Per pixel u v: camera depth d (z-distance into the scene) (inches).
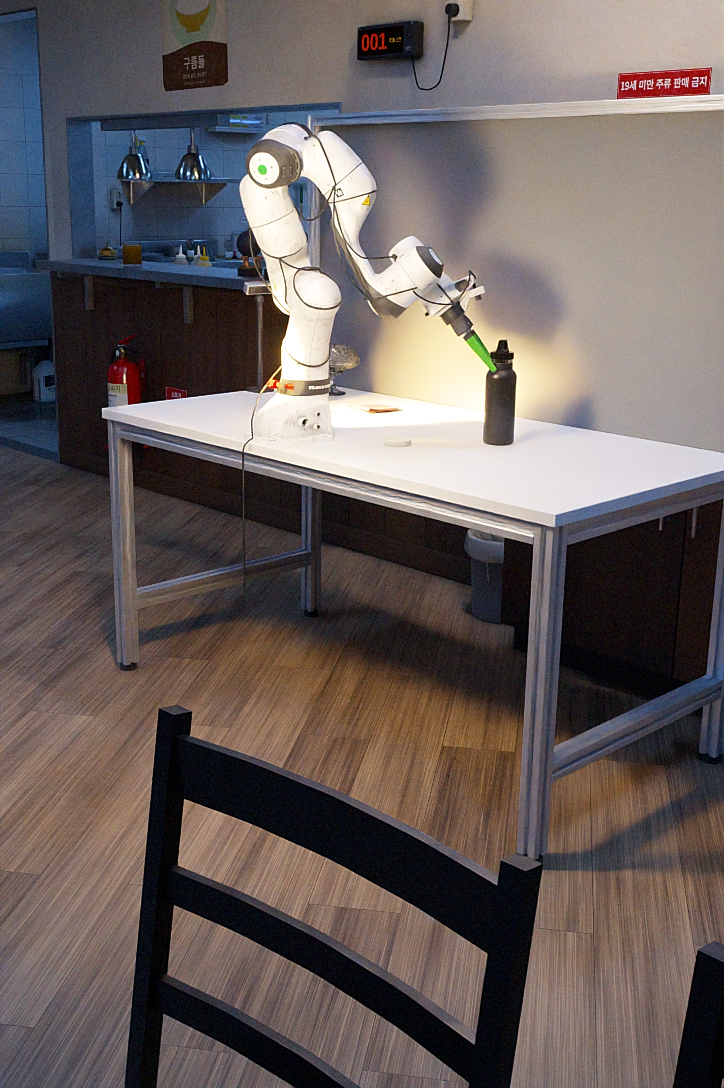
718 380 112.37
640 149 113.84
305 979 84.61
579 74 143.88
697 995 31.15
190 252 345.71
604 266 118.85
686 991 83.98
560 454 111.39
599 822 106.51
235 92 186.93
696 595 125.07
